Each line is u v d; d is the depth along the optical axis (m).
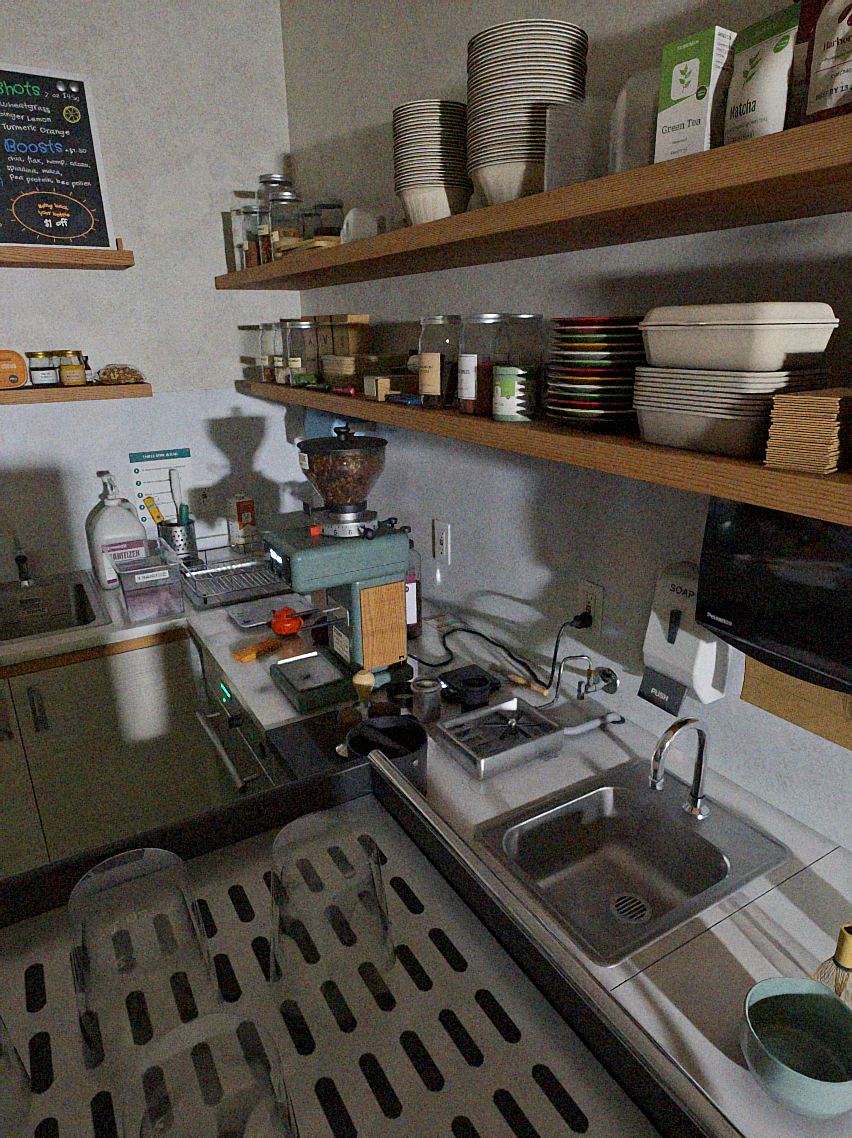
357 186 2.026
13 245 2.017
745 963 0.881
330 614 1.596
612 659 1.441
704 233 1.104
